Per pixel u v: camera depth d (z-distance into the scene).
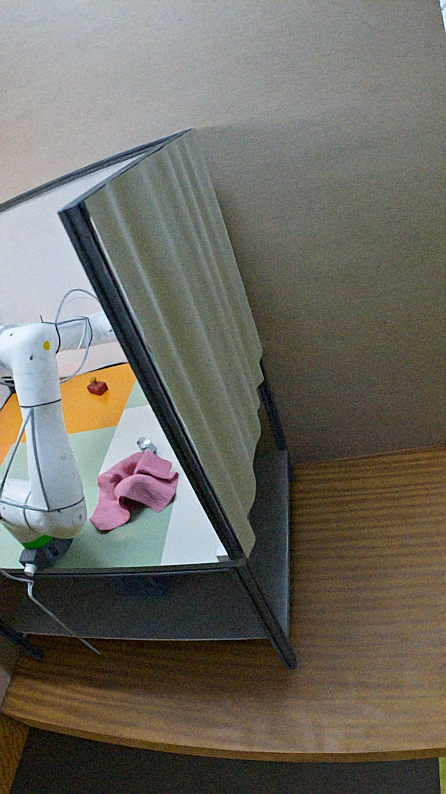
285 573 1.630
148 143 1.350
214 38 1.184
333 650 1.553
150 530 1.193
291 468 2.220
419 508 1.911
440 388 1.934
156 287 0.770
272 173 1.458
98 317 1.371
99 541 1.214
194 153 1.239
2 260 1.711
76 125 1.412
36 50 1.238
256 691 1.516
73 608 1.772
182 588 1.711
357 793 2.168
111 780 2.610
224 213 1.577
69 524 1.021
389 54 1.139
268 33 1.155
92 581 1.860
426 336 1.779
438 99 1.200
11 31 1.193
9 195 1.606
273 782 2.371
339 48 1.154
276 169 1.447
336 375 1.972
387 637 1.522
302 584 1.818
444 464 2.045
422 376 1.908
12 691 1.754
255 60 1.217
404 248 1.558
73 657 1.833
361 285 1.683
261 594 1.213
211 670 1.632
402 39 1.099
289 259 1.660
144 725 1.514
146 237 0.741
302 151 1.394
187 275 0.951
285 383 2.039
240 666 1.613
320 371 1.971
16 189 1.588
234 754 1.438
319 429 2.189
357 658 1.499
